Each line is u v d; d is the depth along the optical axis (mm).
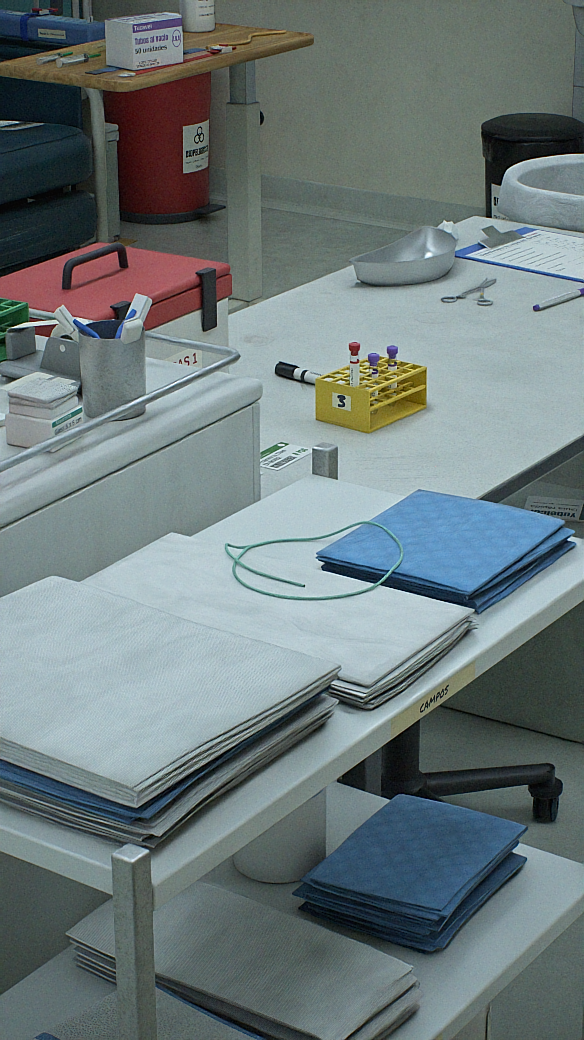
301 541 2149
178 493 2263
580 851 3244
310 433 2768
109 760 1596
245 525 2190
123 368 2215
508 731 3605
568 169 4089
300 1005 1959
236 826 1633
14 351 2374
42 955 2223
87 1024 1920
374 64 6607
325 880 2164
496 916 2187
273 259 6393
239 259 5581
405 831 2244
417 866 2180
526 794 3406
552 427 2784
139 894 1541
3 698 1688
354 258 3399
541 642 3530
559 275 3444
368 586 1992
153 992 1585
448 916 2105
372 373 2794
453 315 3252
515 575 2046
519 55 6309
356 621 1921
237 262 5588
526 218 3857
